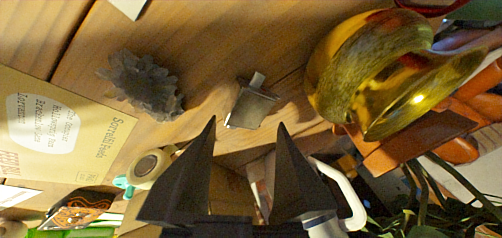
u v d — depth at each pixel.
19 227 0.203
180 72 0.112
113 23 0.075
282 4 0.095
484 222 0.098
